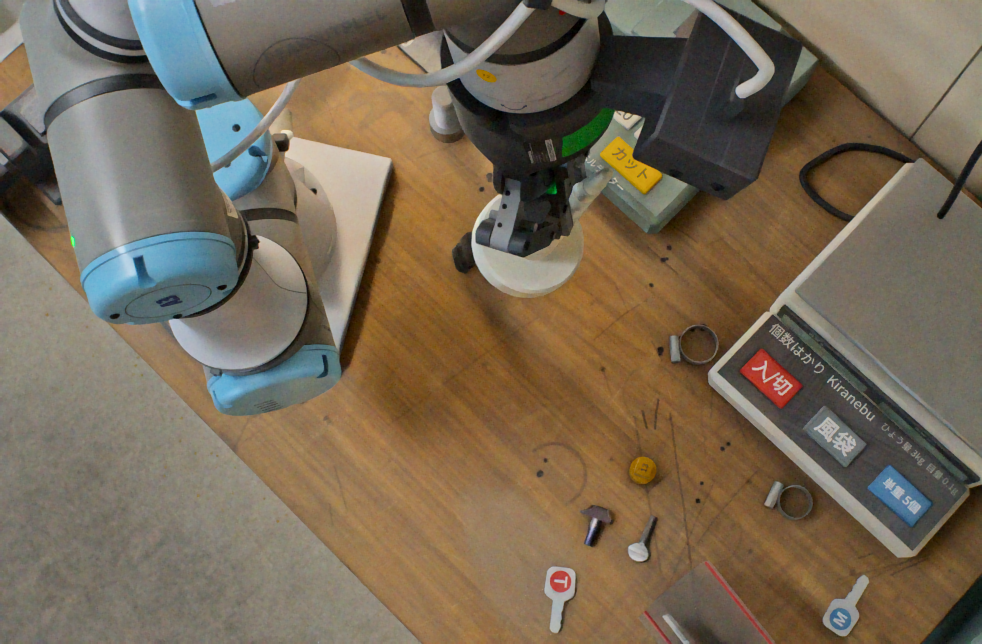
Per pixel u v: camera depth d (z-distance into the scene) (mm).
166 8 428
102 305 606
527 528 1003
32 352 1921
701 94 505
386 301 1050
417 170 1077
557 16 471
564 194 626
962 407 943
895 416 971
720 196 530
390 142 1084
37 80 633
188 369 1039
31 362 1918
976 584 1085
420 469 1016
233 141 849
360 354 1039
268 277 762
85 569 1841
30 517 1861
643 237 1059
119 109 611
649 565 994
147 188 602
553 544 1000
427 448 1020
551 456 1016
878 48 1034
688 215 1063
